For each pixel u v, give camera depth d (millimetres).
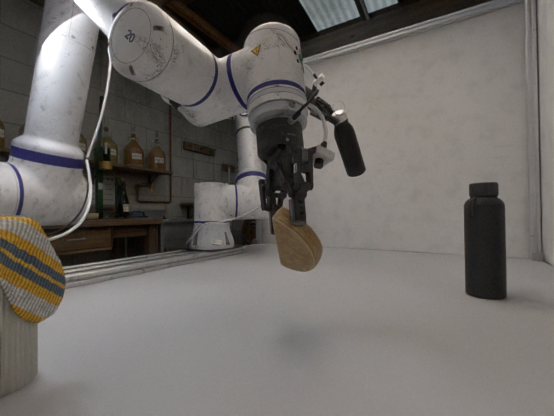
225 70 490
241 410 277
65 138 749
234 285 755
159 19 363
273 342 421
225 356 382
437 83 1316
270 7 3028
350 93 1518
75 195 793
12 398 299
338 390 307
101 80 2564
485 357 373
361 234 1490
